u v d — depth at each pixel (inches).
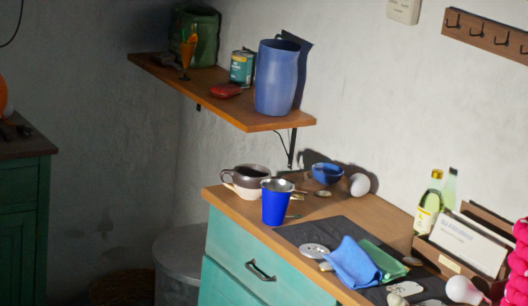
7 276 117.14
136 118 137.08
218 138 133.02
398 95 101.76
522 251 79.59
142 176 141.19
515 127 89.01
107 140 135.53
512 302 81.69
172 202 146.13
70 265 139.17
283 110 112.55
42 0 122.60
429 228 95.05
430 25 96.80
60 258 137.74
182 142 141.65
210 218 102.16
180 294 113.74
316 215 98.64
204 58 127.65
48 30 124.51
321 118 113.27
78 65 128.79
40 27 123.71
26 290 119.32
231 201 99.39
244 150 127.81
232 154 130.40
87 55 129.06
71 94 129.69
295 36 115.87
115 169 138.00
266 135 123.17
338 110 110.47
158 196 144.19
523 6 86.78
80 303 141.99
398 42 100.97
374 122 105.43
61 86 128.41
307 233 94.10
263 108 112.42
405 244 94.57
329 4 109.85
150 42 134.10
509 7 88.13
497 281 84.85
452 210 96.89
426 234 92.74
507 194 90.62
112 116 134.65
